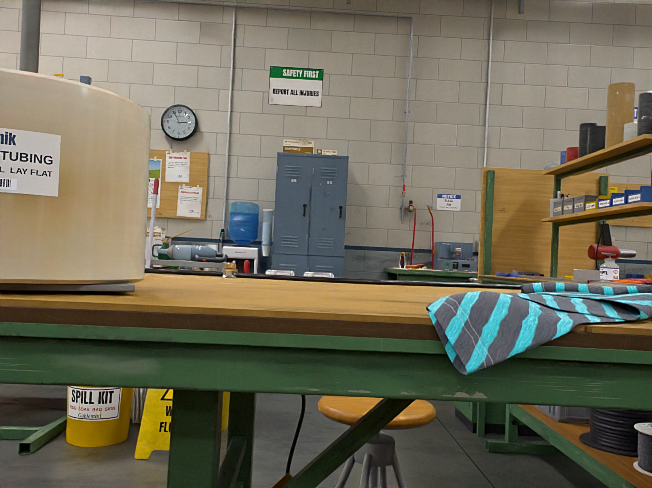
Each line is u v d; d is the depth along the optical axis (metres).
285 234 5.235
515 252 3.398
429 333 0.471
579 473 2.828
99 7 5.720
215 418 0.677
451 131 5.803
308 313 0.470
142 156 0.591
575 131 5.844
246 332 0.466
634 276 5.712
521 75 5.840
